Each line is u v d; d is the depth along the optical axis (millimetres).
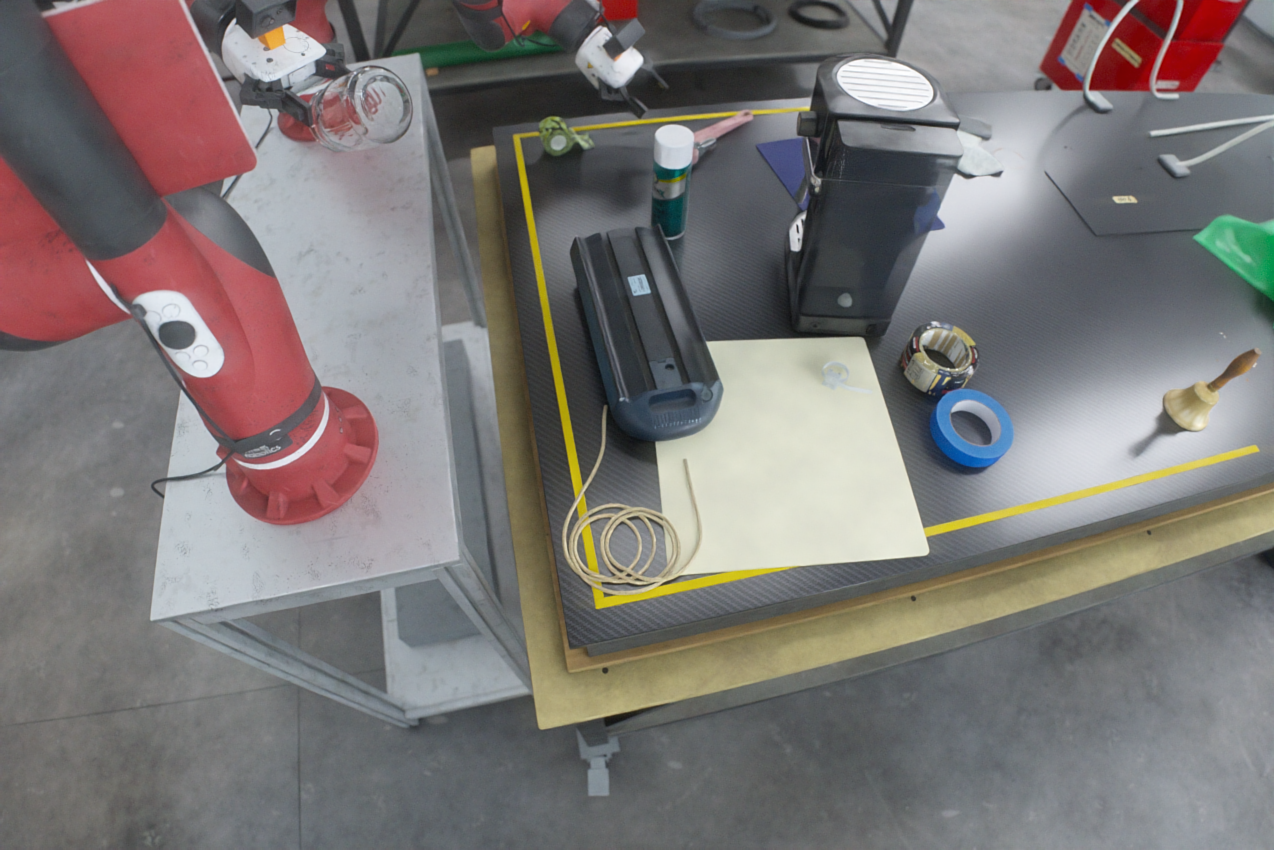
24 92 355
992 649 1751
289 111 718
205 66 435
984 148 1290
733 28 2784
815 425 909
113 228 453
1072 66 3011
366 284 986
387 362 908
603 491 852
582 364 959
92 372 2179
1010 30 3742
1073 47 2972
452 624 1515
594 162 1211
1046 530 836
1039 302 1057
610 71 1136
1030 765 1588
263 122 1223
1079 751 1603
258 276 614
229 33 708
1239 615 1799
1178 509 937
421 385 888
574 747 1607
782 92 3179
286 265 1007
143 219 470
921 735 1632
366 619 1759
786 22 2838
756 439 894
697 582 789
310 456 747
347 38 3437
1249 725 1625
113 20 382
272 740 1580
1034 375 973
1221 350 1020
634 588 786
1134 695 1679
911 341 938
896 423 919
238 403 635
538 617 864
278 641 953
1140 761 1585
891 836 1504
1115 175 1266
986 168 1244
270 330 634
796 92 3185
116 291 495
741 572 797
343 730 1604
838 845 1494
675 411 844
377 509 790
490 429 1915
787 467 873
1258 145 1395
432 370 902
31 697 1589
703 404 852
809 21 2807
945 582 881
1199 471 890
